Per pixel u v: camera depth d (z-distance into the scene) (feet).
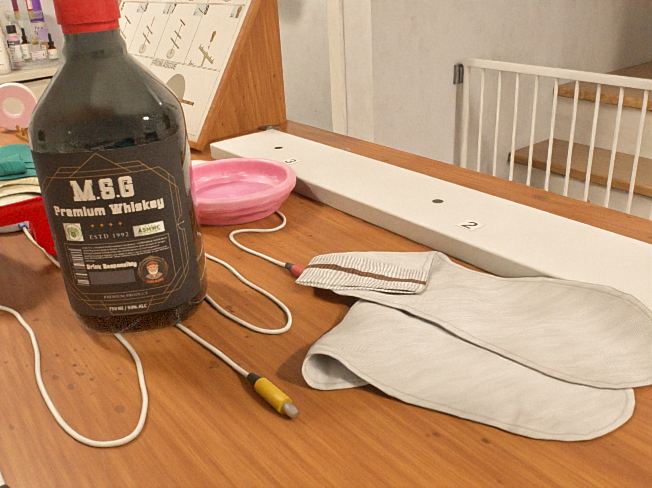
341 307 1.353
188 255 1.259
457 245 1.513
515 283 1.370
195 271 1.294
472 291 1.346
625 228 1.646
